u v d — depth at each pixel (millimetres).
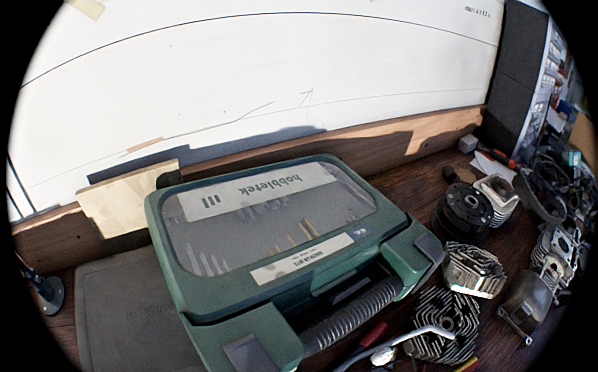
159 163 311
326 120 442
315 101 409
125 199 301
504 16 497
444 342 262
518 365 214
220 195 313
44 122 208
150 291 265
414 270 265
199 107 327
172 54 268
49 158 235
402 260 276
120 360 185
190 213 279
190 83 302
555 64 485
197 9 248
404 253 283
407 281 275
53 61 177
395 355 267
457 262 316
